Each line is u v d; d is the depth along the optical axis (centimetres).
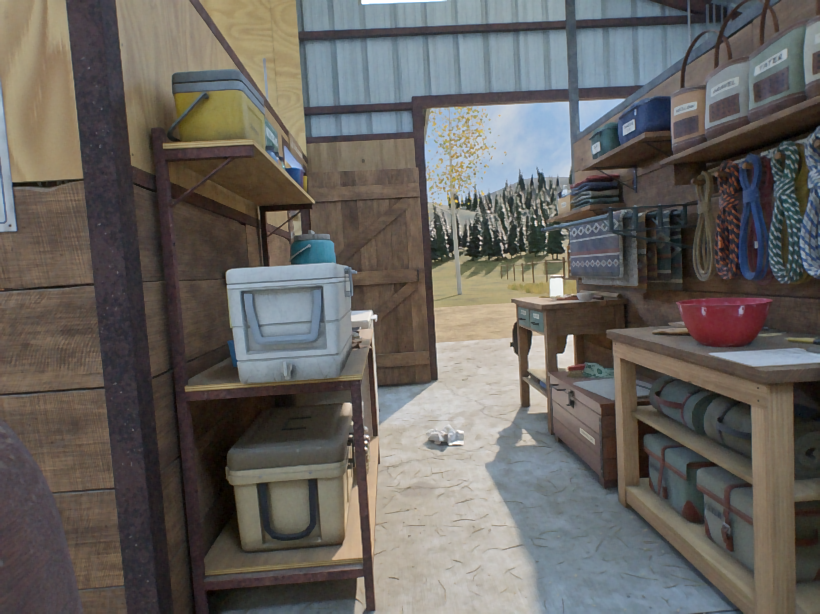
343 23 511.8
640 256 264.8
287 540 178.9
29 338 140.8
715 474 181.1
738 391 151.0
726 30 225.4
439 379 533.1
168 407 162.6
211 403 201.0
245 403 246.7
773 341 180.0
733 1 519.3
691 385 207.3
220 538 193.7
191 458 167.0
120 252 140.1
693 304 174.2
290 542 181.8
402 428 373.3
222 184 222.8
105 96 137.4
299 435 191.9
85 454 143.4
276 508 181.4
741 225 197.7
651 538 206.9
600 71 525.4
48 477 143.3
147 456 145.8
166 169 161.9
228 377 175.2
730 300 189.7
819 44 147.9
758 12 206.2
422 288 510.0
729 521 170.1
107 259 140.1
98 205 139.1
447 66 519.1
